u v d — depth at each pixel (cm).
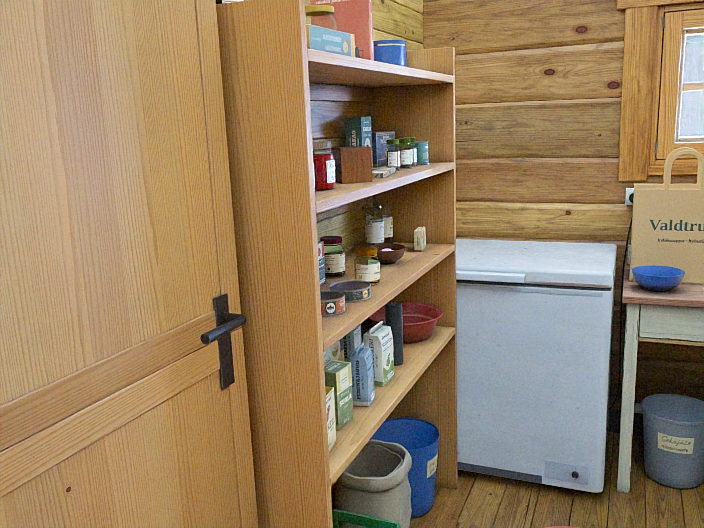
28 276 86.1
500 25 271.8
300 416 136.2
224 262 124.8
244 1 120.9
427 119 223.6
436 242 231.9
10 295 83.9
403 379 190.7
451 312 235.4
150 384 108.0
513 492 246.9
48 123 87.6
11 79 82.3
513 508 236.9
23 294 85.6
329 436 149.8
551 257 244.5
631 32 251.8
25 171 84.9
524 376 237.7
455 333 236.8
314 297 128.7
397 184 170.3
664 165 249.5
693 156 254.2
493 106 279.8
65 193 90.8
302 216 125.8
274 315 133.3
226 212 124.5
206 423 122.9
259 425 140.9
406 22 263.9
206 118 117.5
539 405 237.8
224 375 126.4
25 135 84.6
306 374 133.3
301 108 121.0
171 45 108.6
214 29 118.1
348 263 205.6
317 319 129.8
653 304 223.6
